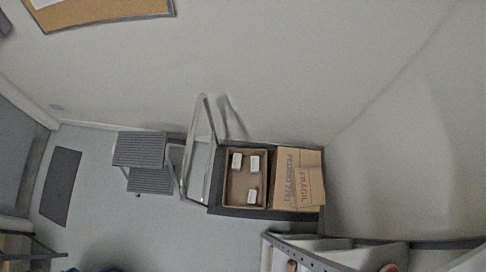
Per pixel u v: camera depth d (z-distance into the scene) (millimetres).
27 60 696
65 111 1309
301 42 618
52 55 690
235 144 1519
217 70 797
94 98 1078
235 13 544
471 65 295
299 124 1151
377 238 653
